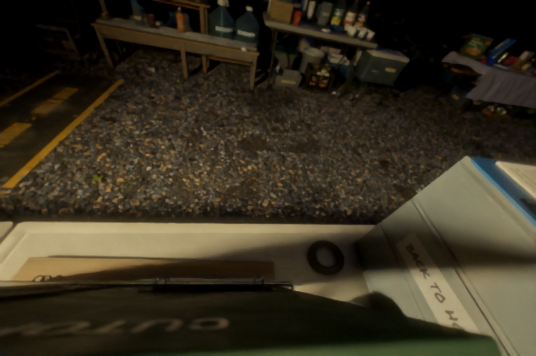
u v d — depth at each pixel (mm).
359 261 419
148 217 1147
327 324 70
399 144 2259
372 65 2493
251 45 2297
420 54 4471
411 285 295
